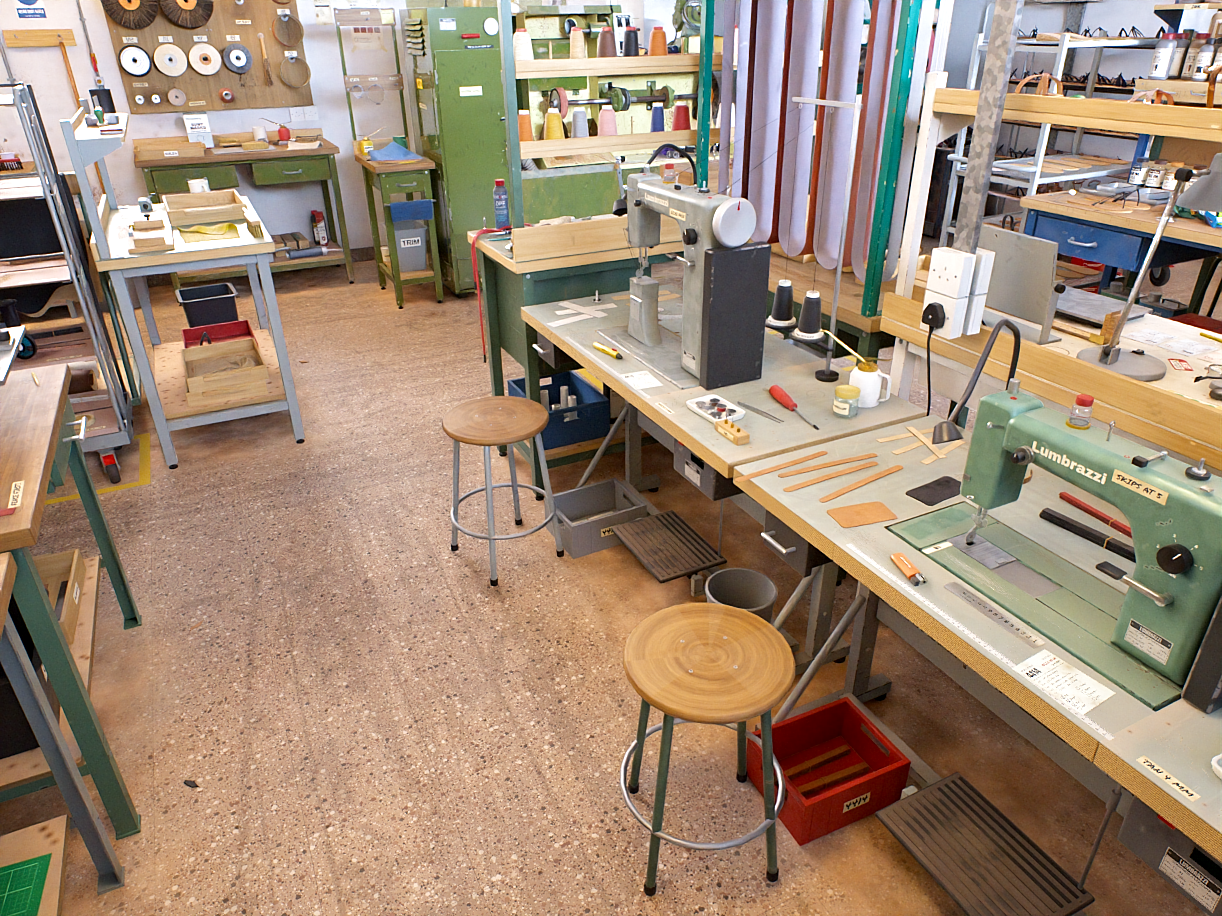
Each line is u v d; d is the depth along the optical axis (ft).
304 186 19.155
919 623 4.273
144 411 12.603
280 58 17.773
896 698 7.124
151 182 16.152
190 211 11.079
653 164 17.836
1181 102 11.642
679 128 9.027
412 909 5.478
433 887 5.615
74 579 7.115
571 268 9.032
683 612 5.579
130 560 9.092
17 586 4.953
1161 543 3.600
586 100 17.219
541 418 8.326
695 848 5.235
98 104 10.969
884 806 6.097
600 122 8.673
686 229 6.402
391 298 17.630
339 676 7.440
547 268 8.778
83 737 5.537
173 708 7.114
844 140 7.541
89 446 10.278
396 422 12.156
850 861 5.754
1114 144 19.151
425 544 9.307
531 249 8.610
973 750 6.611
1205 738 3.451
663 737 5.045
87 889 5.631
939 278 5.816
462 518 9.785
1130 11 18.210
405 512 9.920
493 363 10.512
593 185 17.177
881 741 6.199
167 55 16.719
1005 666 3.846
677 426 6.181
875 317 7.096
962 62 22.372
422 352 14.724
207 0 16.520
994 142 5.356
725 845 5.238
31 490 5.142
